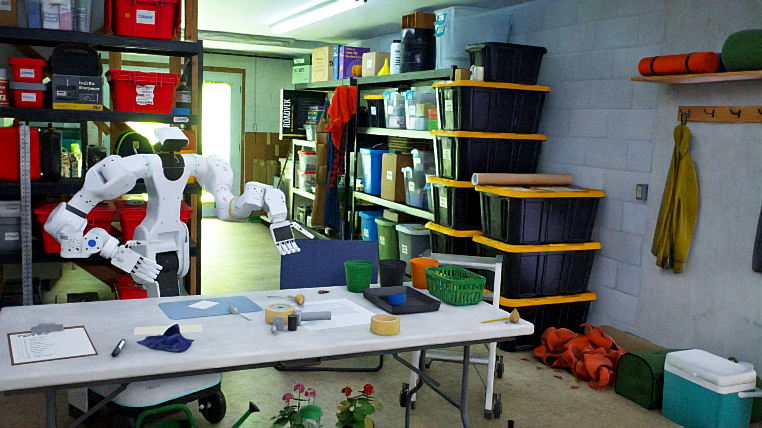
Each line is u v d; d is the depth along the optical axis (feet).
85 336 7.301
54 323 7.512
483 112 16.146
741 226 12.491
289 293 9.518
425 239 20.049
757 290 12.220
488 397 11.377
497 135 16.209
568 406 12.163
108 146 30.443
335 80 25.213
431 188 17.327
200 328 7.781
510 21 18.850
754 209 12.249
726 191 12.764
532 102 16.634
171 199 9.935
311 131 28.330
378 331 7.824
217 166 10.216
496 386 12.954
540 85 17.699
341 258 15.410
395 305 8.906
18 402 11.344
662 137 14.116
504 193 14.536
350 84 23.947
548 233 14.889
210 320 8.109
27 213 12.911
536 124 16.803
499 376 13.367
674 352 11.877
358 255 15.445
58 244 13.126
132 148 13.778
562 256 15.117
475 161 16.244
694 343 13.471
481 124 16.200
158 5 13.200
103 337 7.336
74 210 9.182
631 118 14.864
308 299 9.245
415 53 19.969
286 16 22.516
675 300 13.877
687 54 12.412
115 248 8.499
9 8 12.534
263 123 33.132
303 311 8.648
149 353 6.911
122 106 13.389
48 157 13.351
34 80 12.824
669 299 14.016
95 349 6.930
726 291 12.797
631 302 14.949
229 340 7.417
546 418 11.618
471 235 16.259
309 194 28.157
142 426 10.673
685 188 13.402
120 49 14.601
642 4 14.533
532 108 16.674
